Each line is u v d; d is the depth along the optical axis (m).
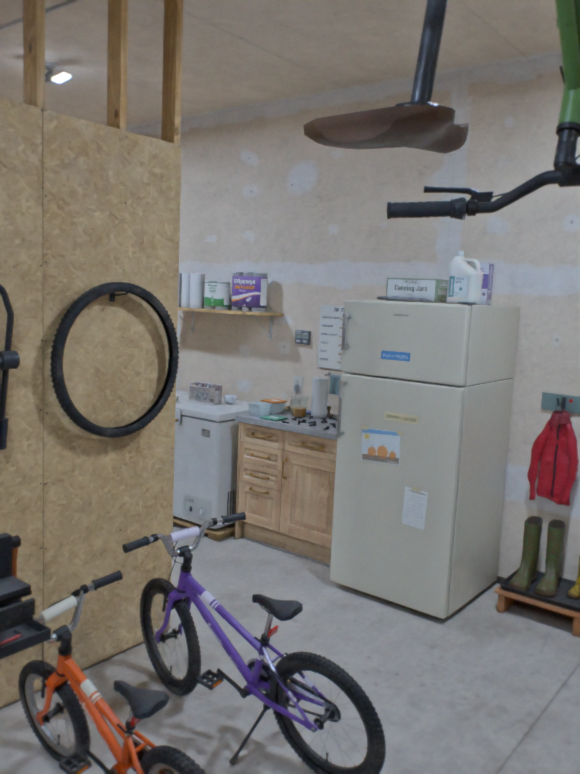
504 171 4.242
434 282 4.123
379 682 3.246
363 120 0.750
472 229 4.393
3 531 2.821
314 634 3.680
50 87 5.104
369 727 2.352
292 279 5.292
